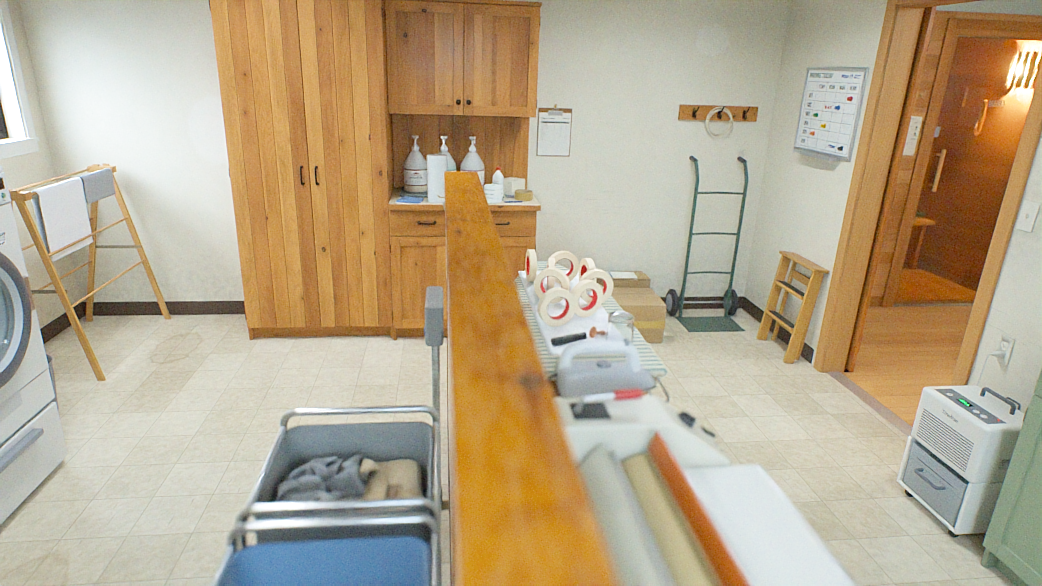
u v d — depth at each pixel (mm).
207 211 4180
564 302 2310
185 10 3785
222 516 2468
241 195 3709
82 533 2355
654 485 1211
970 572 2317
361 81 3582
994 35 4401
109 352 3794
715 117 4346
